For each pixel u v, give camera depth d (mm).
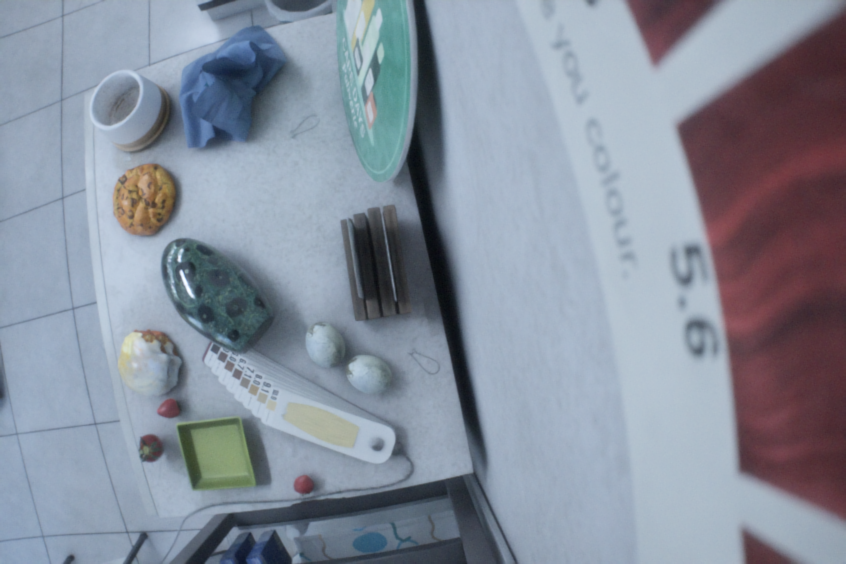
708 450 85
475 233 337
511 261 253
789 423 60
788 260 56
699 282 82
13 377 1371
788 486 61
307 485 496
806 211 51
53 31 1453
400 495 763
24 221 1406
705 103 67
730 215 68
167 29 1449
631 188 102
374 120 431
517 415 317
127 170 523
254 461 519
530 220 204
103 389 1371
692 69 68
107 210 537
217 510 515
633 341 117
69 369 1374
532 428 278
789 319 58
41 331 1382
